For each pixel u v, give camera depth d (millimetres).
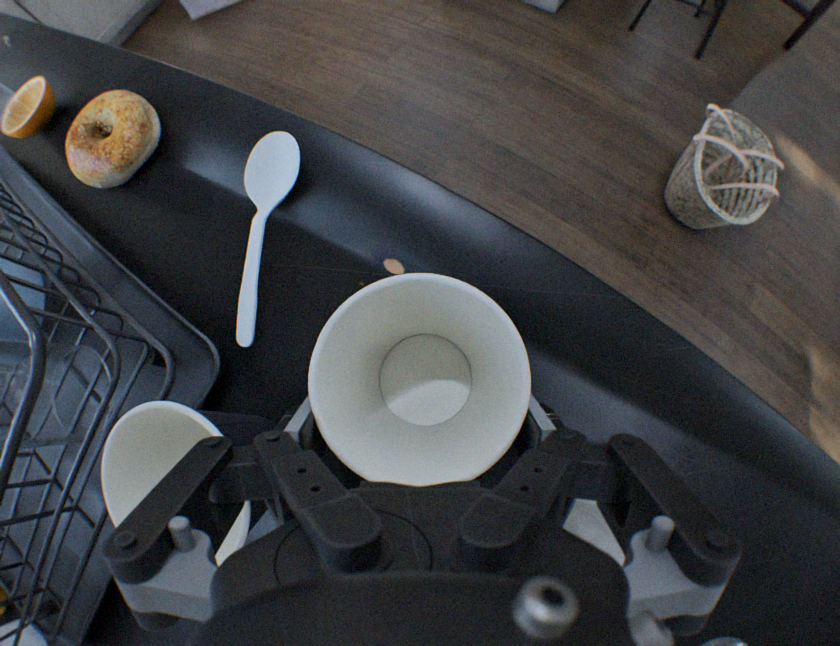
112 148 243
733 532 190
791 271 1042
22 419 114
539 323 225
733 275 1070
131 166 257
